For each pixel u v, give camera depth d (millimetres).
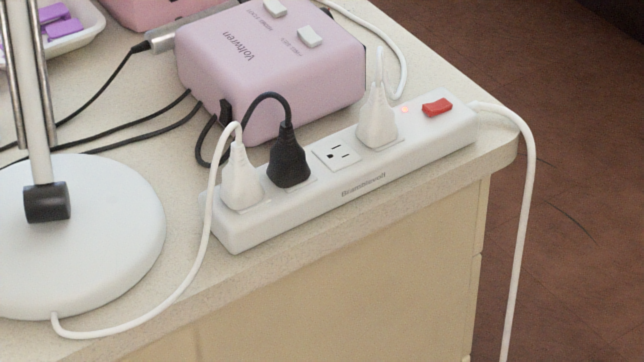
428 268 1047
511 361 1752
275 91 929
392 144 918
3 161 961
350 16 1111
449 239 1040
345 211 908
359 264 980
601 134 2161
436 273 1060
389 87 965
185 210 912
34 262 835
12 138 984
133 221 869
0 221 868
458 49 2377
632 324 1804
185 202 919
